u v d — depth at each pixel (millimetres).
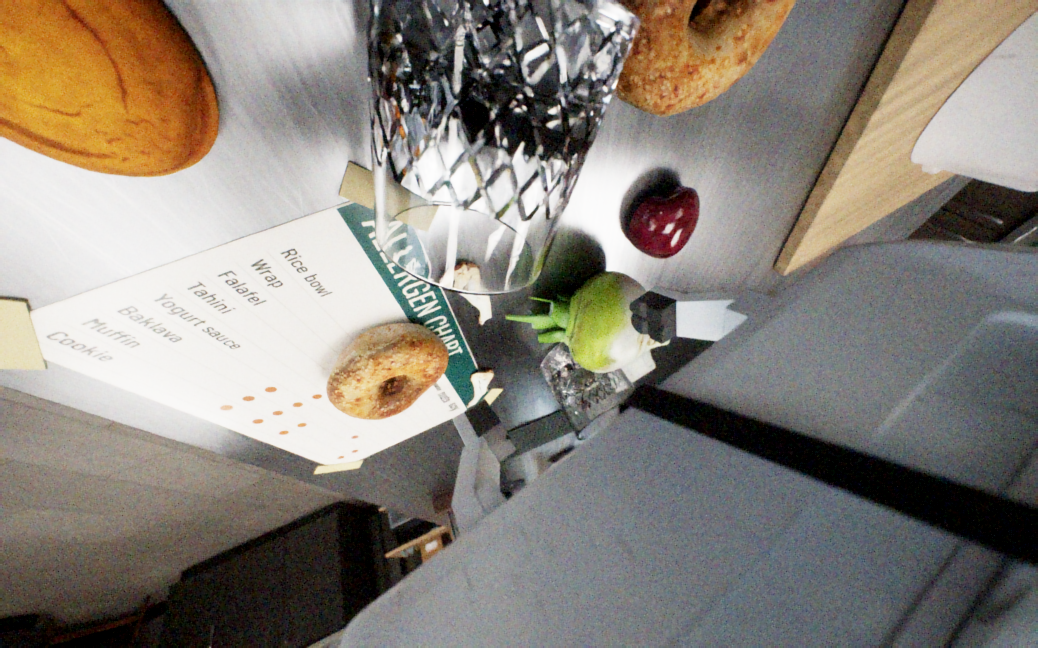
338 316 211
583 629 54
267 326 196
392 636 62
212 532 2250
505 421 468
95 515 1625
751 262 399
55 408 1121
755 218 327
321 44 118
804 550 55
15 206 118
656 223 233
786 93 222
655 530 62
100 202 126
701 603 52
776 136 250
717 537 58
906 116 267
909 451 61
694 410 75
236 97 120
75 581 2015
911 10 204
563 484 75
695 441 73
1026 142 253
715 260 359
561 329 284
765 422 65
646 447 75
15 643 1962
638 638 52
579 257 264
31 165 112
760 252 388
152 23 94
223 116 122
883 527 54
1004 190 1129
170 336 176
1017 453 56
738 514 60
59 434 1203
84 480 1421
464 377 330
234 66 114
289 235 162
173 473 1622
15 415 1084
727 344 91
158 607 2807
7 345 149
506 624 58
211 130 120
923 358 71
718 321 123
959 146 284
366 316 220
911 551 51
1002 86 249
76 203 124
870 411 66
